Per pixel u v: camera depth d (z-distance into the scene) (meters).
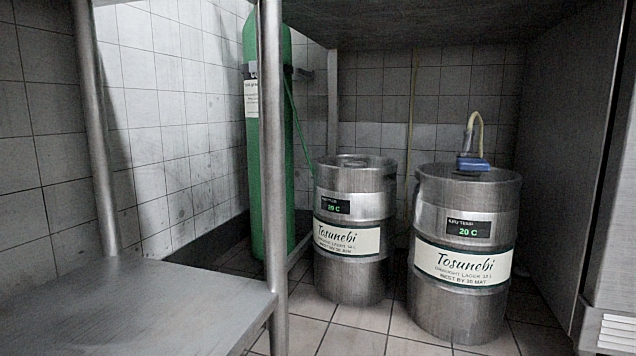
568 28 0.682
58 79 0.598
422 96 1.092
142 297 0.525
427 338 0.733
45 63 0.575
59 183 0.612
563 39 0.705
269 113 0.487
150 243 0.836
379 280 0.856
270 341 0.572
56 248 0.613
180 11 0.887
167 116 0.866
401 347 0.705
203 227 1.043
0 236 0.525
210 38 1.018
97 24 0.663
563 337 0.731
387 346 0.708
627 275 0.503
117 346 0.415
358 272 0.830
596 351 0.554
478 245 0.657
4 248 0.532
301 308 0.844
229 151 1.160
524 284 0.958
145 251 0.821
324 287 0.884
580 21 0.628
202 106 1.002
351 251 0.818
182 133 0.925
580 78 0.617
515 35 0.867
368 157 0.999
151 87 0.809
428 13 0.677
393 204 0.852
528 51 0.948
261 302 0.516
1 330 0.440
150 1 0.788
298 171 1.293
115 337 0.432
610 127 0.519
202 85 0.996
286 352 0.577
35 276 0.579
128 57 0.740
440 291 0.710
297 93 1.233
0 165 0.520
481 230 0.652
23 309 0.488
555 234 0.688
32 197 0.568
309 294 0.908
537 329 0.760
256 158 1.025
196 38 0.956
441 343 0.717
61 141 0.611
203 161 1.023
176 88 0.892
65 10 0.601
